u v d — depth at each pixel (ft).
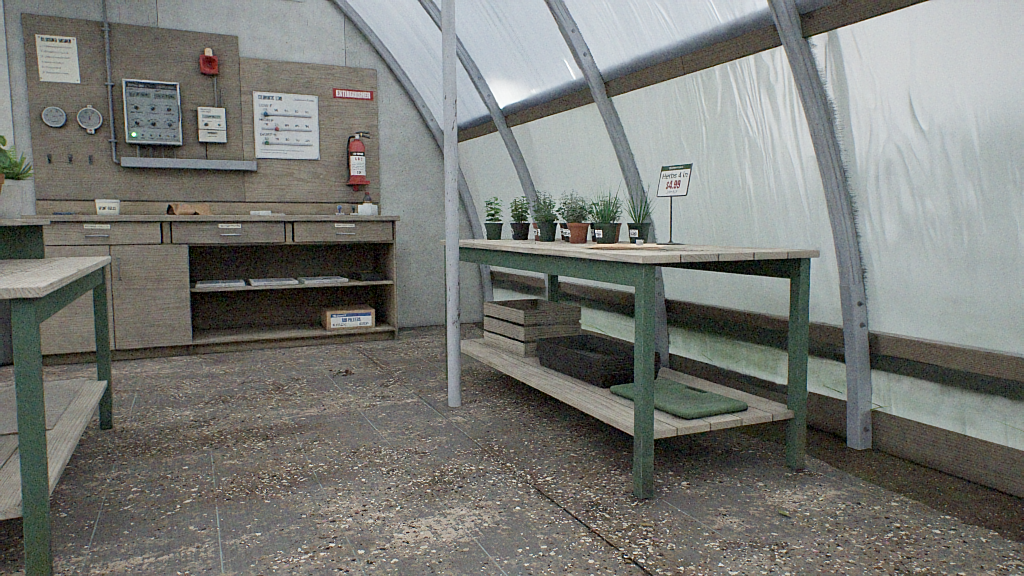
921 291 7.759
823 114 7.949
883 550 6.061
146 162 15.626
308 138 17.162
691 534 6.344
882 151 7.616
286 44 16.901
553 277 13.228
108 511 6.953
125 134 15.347
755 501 7.084
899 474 7.782
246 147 16.651
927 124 7.069
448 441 9.022
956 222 7.185
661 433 7.210
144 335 14.443
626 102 11.098
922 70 6.871
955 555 5.985
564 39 11.143
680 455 8.453
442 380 12.442
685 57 9.470
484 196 18.072
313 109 17.159
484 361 11.006
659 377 9.609
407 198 18.381
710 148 9.932
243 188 16.692
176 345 14.752
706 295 11.101
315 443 8.975
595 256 7.628
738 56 8.635
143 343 14.447
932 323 7.731
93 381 9.582
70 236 13.801
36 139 15.001
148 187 15.895
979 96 6.534
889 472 7.844
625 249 8.173
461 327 18.599
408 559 5.900
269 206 16.888
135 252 14.263
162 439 9.205
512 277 17.941
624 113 11.289
